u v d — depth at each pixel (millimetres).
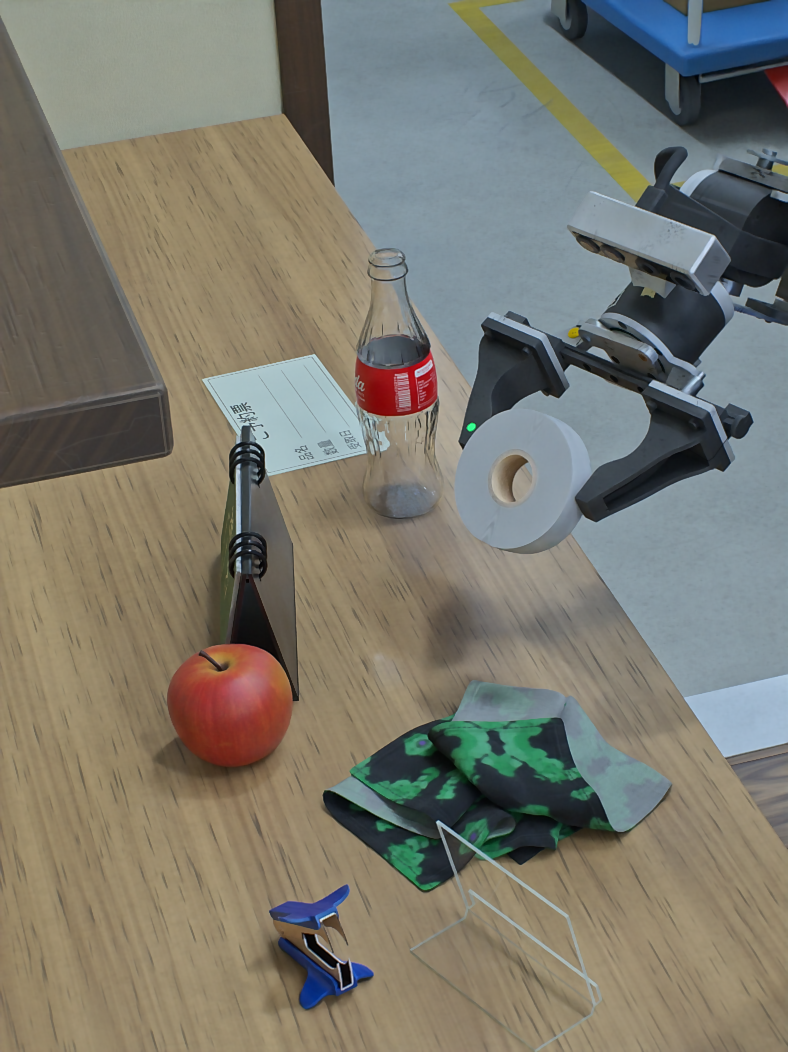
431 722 1292
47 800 1272
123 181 1972
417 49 4552
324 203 1911
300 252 1835
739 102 4238
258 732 1257
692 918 1164
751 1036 1093
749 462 3176
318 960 1133
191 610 1420
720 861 1199
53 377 596
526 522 1250
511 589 1420
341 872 1208
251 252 1841
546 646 1368
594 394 3358
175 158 2007
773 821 2539
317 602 1420
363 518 1498
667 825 1225
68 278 645
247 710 1249
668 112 4218
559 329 3533
